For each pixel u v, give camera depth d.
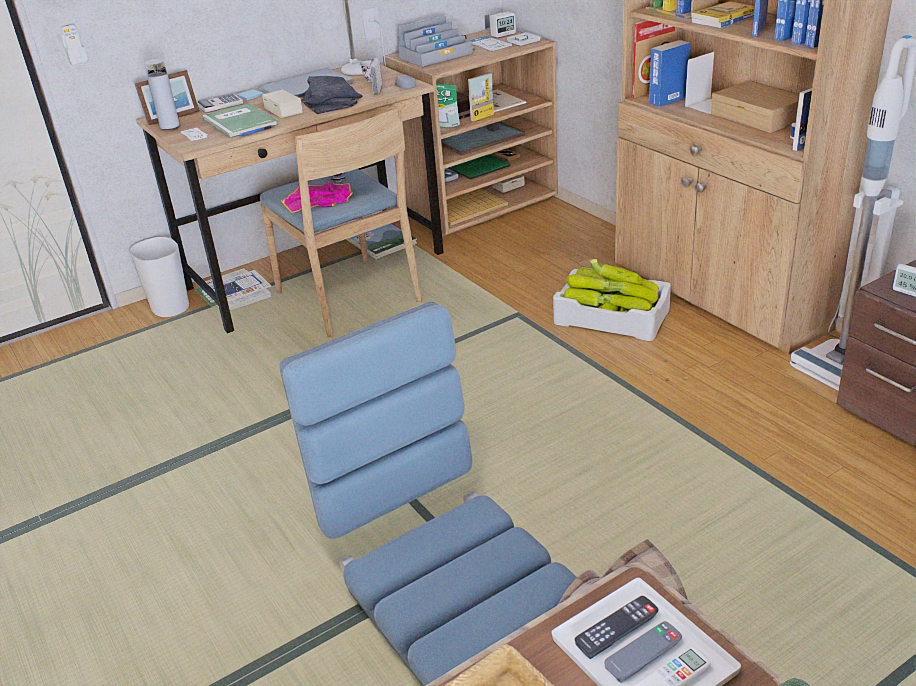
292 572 2.524
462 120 4.019
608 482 2.731
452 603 2.262
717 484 2.692
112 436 3.093
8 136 3.362
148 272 3.606
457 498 2.720
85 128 3.470
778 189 2.914
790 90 3.105
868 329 2.693
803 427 2.877
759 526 2.543
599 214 4.181
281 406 3.164
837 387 3.020
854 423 2.876
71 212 3.592
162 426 3.119
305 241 3.369
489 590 2.299
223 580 2.519
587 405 3.046
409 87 3.615
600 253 3.911
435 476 2.516
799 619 2.277
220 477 2.877
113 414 3.197
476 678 1.656
